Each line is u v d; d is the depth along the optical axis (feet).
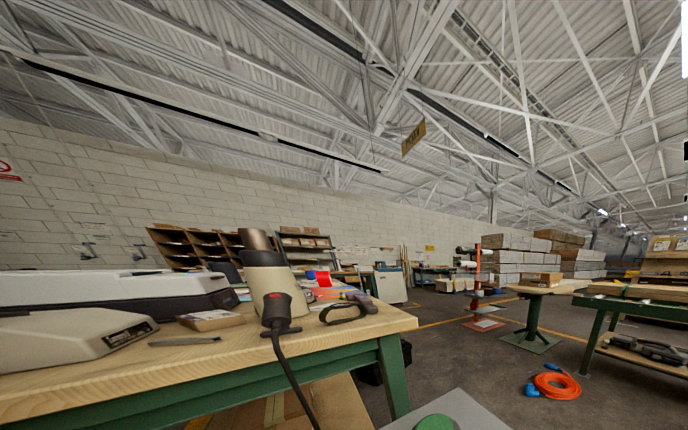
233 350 0.845
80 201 8.649
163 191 9.875
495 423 0.752
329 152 10.185
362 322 1.259
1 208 7.725
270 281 1.199
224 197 11.151
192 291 1.233
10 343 0.644
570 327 7.678
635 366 4.754
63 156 8.165
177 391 0.836
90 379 0.633
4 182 7.630
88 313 0.869
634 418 3.139
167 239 9.853
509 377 4.250
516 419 3.100
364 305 1.474
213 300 1.319
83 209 8.741
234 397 1.073
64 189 8.366
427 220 19.714
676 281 6.942
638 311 3.269
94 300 1.032
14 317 0.755
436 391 3.765
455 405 0.846
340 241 15.423
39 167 7.941
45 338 0.680
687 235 7.699
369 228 16.491
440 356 5.190
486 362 4.892
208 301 1.287
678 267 8.107
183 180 10.145
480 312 7.142
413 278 20.643
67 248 8.767
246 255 1.124
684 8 7.858
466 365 4.740
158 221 10.028
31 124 7.635
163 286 1.158
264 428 2.050
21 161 7.709
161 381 0.723
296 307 1.327
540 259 23.265
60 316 0.788
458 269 24.400
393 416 1.721
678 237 7.893
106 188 8.932
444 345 5.892
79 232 8.833
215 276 1.456
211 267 2.943
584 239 38.447
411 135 13.284
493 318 8.870
